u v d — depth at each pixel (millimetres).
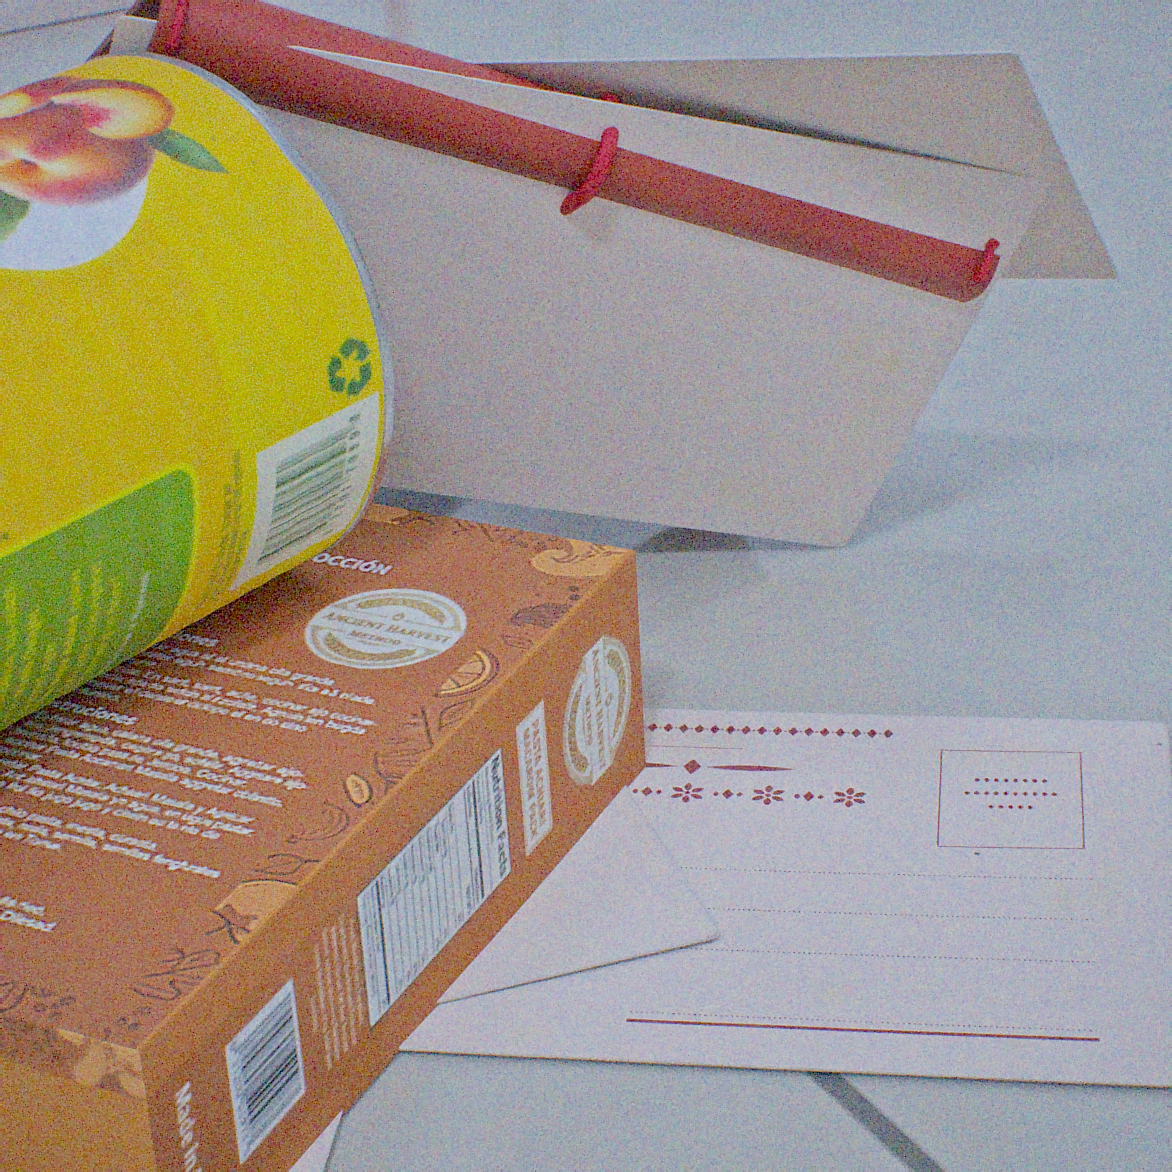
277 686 386
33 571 344
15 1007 325
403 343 445
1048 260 463
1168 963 382
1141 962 383
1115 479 514
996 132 414
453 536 423
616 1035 374
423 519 429
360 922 358
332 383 377
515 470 472
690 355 452
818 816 419
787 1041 371
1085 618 470
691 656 465
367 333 380
